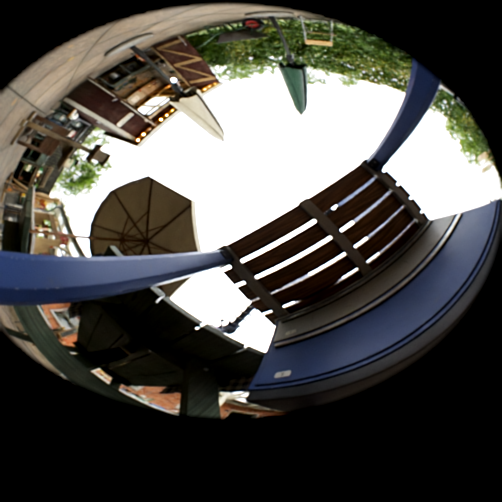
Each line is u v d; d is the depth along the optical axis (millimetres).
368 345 72
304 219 420
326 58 1087
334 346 112
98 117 2179
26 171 2540
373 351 54
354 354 69
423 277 118
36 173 2648
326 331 168
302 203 409
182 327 335
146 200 2474
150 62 757
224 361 262
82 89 1354
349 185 397
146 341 306
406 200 302
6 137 306
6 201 1968
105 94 1834
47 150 1142
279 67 1149
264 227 449
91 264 114
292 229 424
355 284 295
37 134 2089
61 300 66
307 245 400
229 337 308
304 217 421
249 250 446
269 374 95
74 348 399
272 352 167
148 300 389
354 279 329
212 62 2577
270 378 82
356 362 51
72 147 1092
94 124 3257
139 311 389
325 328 175
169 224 2277
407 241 273
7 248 225
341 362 65
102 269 120
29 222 287
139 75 2896
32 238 1058
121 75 2494
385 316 111
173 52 1516
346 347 95
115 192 2665
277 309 351
